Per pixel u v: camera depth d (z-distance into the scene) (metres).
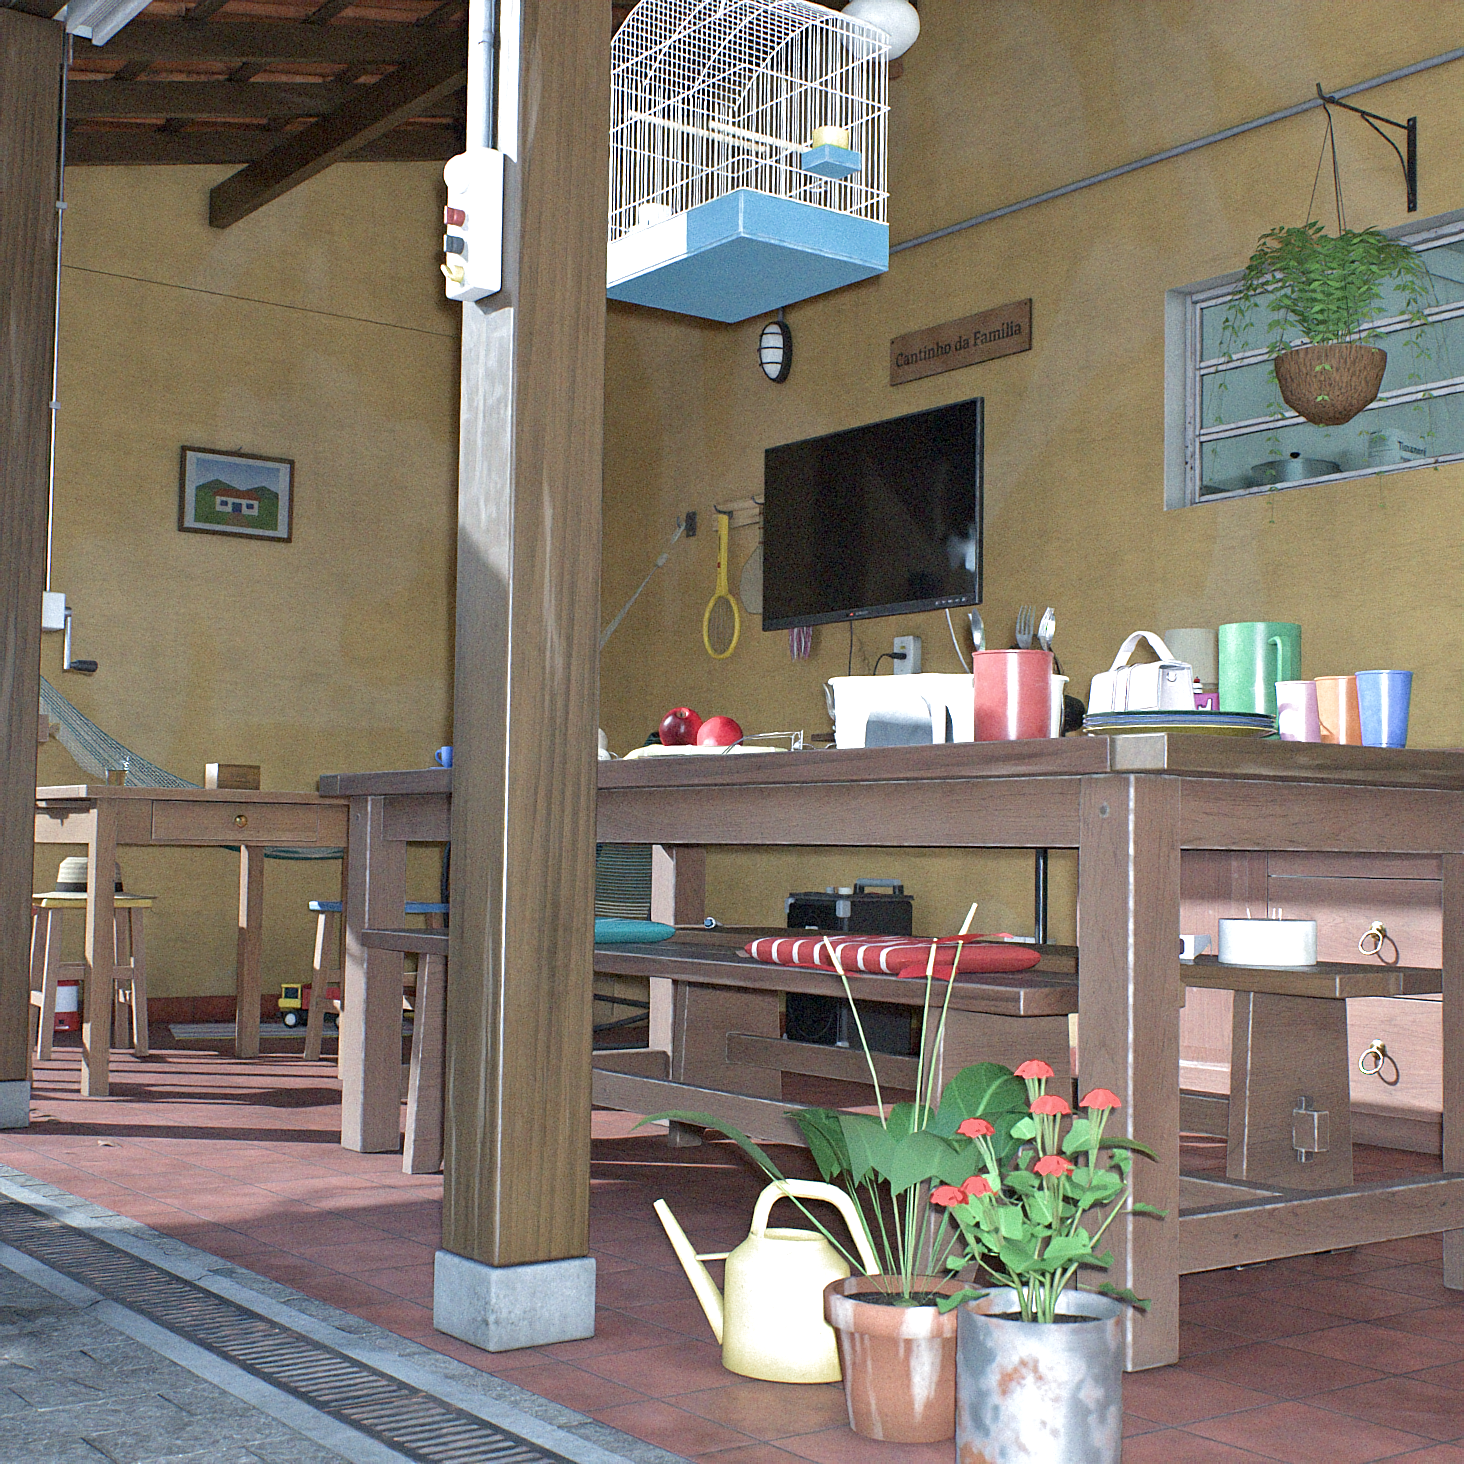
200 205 7.166
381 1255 3.061
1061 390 5.840
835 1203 2.390
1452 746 4.761
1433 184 4.869
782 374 6.865
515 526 2.540
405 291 7.635
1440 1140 4.274
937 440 5.698
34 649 4.415
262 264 7.298
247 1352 2.455
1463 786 2.755
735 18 6.528
